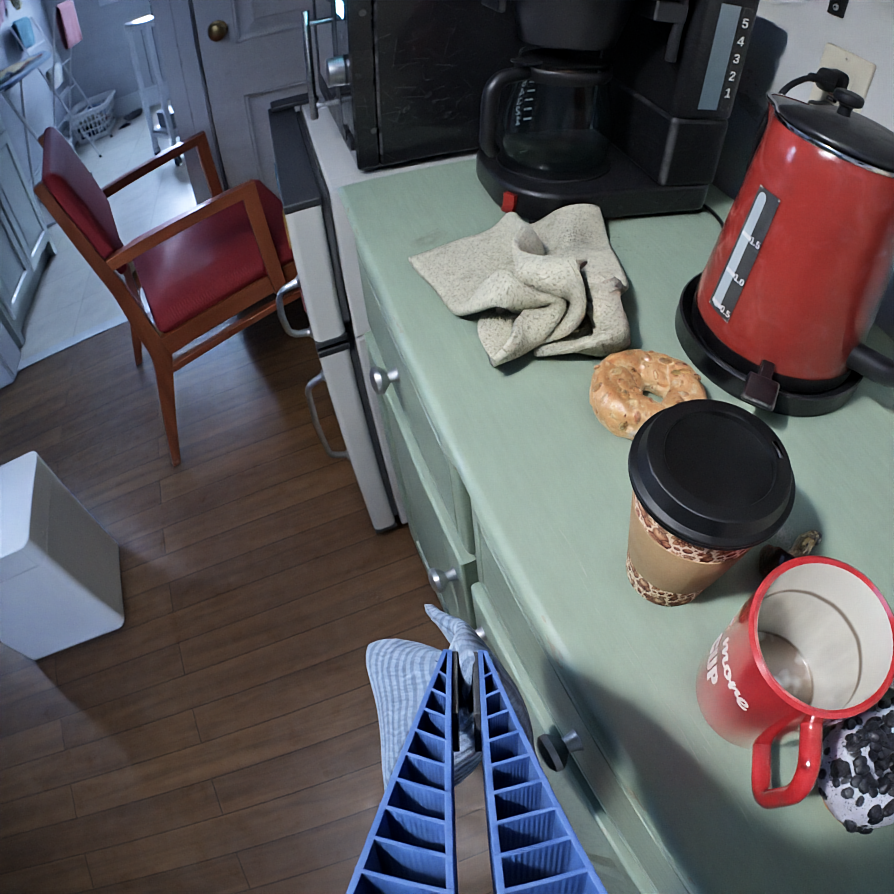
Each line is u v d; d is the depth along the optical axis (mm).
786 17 497
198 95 1209
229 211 1290
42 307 1643
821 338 406
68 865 667
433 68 583
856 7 418
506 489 382
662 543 278
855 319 397
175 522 1226
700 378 431
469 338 464
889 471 435
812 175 328
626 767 284
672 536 266
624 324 446
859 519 402
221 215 1277
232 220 1262
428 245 540
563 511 377
